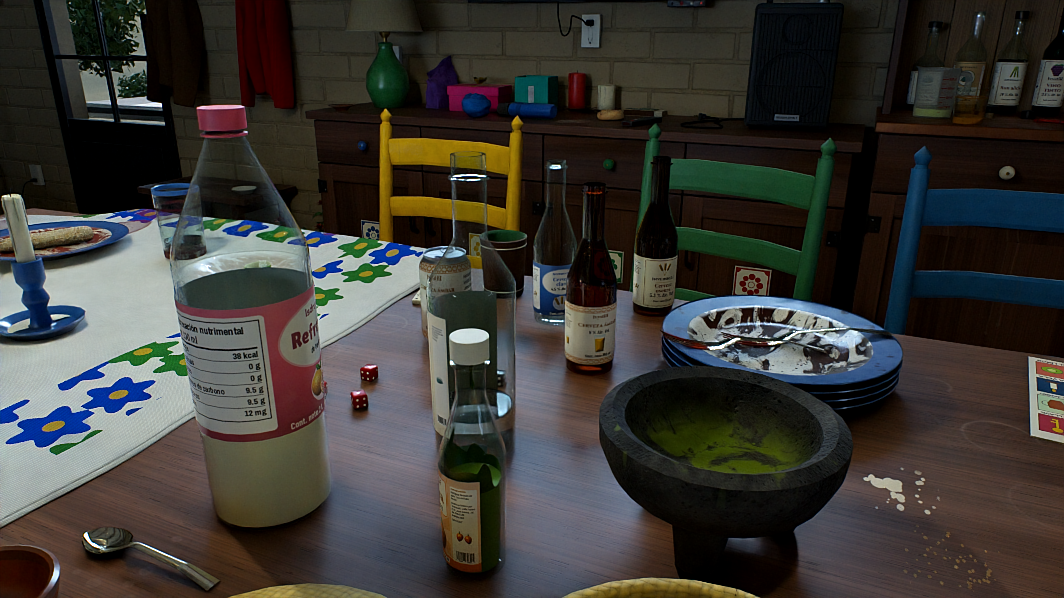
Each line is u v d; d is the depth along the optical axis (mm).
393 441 737
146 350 942
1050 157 1887
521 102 2581
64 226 1449
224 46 3450
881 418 786
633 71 2721
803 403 593
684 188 1543
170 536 598
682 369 644
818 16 2142
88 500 643
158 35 3384
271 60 3202
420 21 3004
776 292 2309
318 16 3193
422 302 945
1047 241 1951
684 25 2599
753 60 2228
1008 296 1265
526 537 598
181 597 533
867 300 2179
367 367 862
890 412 798
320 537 597
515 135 1661
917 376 883
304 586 525
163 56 3409
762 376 631
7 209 936
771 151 2175
